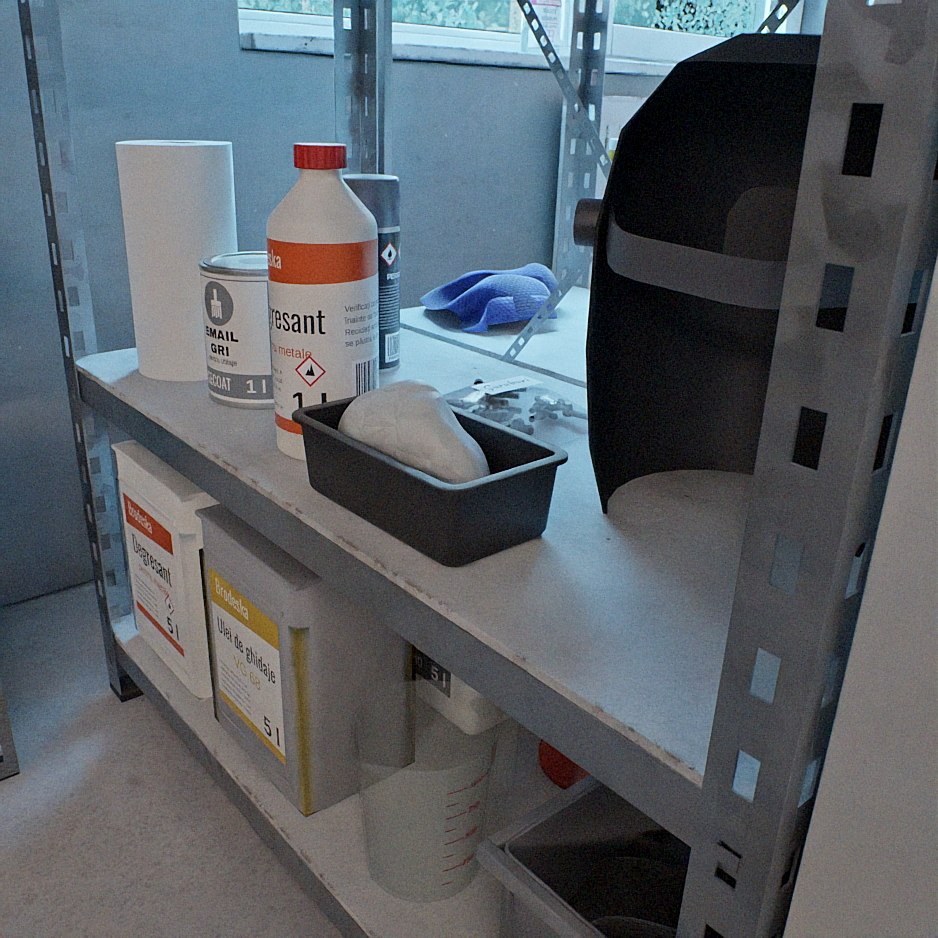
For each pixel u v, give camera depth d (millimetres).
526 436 625
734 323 718
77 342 1288
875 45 271
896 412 317
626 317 687
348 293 681
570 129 1377
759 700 361
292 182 1426
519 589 549
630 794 439
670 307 708
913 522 311
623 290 673
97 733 1081
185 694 995
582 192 1420
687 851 797
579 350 1088
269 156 1387
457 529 555
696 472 733
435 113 1557
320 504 655
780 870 385
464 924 725
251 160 1371
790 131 647
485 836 814
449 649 533
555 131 1745
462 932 718
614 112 1657
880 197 280
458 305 1168
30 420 1279
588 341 610
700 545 611
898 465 311
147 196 857
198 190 864
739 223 687
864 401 300
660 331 711
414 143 1548
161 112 1263
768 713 359
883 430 643
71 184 947
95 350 1018
